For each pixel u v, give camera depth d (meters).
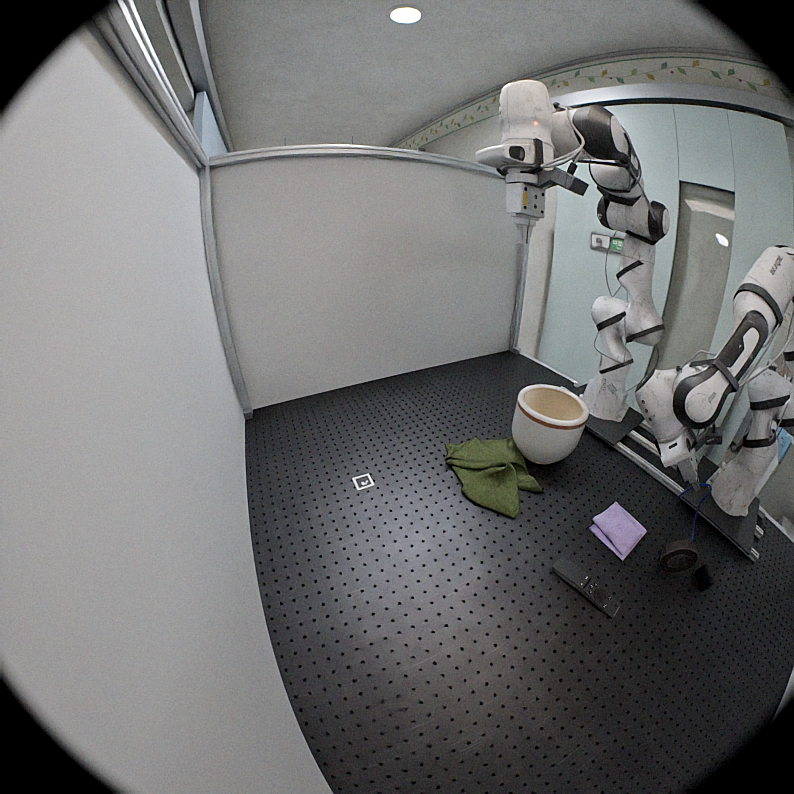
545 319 1.321
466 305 1.168
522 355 1.355
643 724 0.133
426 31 0.536
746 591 0.234
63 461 0.097
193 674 0.125
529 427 0.659
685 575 0.354
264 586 0.434
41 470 0.073
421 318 1.104
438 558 0.505
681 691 0.148
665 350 0.823
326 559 0.500
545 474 0.684
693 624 0.253
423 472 0.712
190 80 0.373
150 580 0.149
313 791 0.098
